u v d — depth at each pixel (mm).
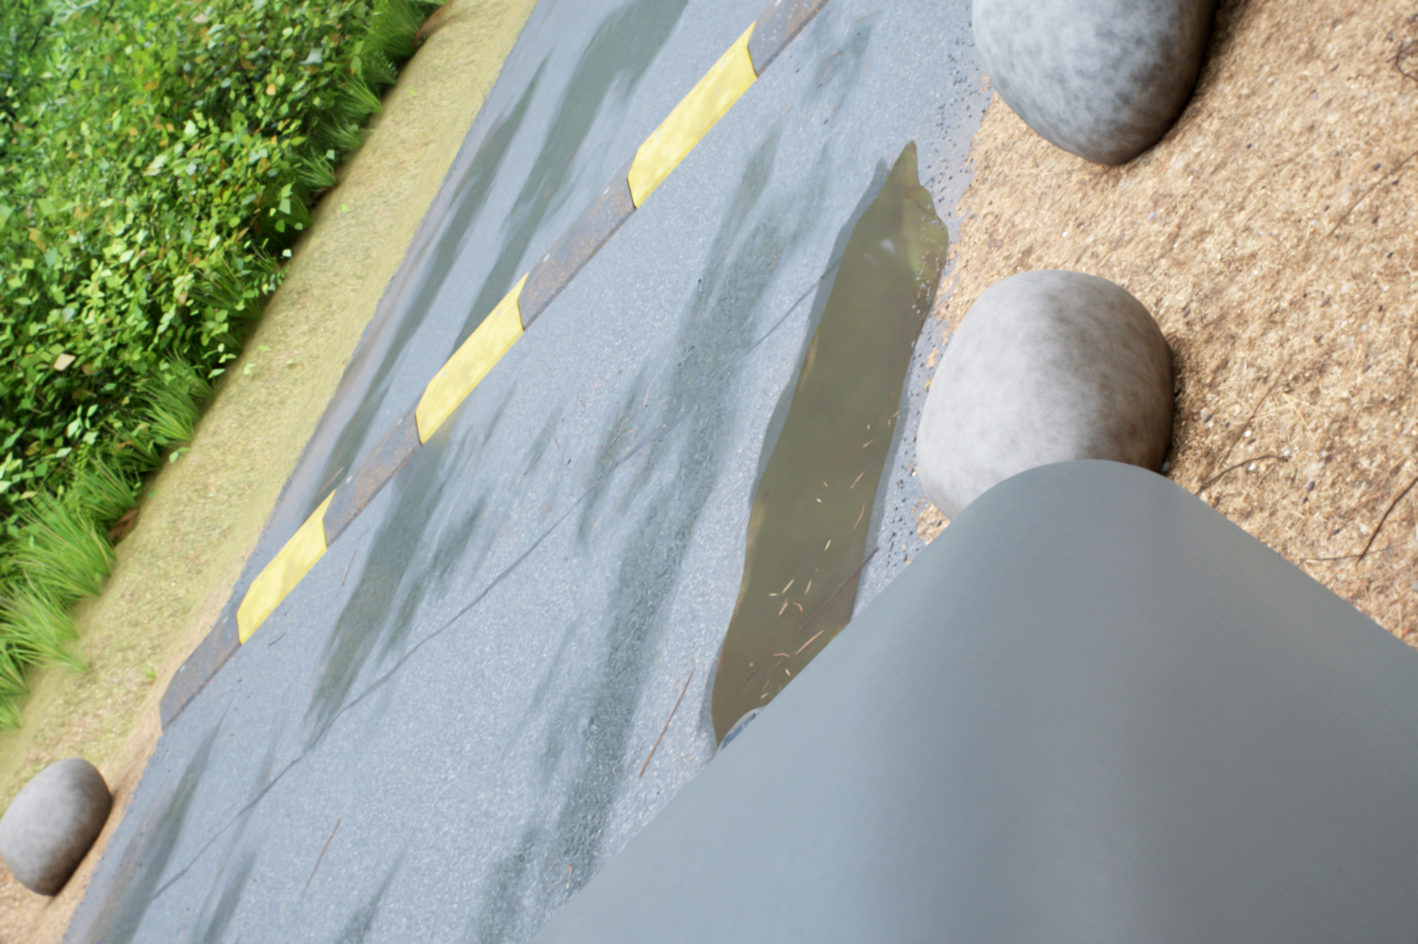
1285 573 71
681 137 6337
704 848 51
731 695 3526
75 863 7584
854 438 3772
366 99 12613
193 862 6077
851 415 3854
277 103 12058
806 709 59
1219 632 56
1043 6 3438
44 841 7543
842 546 3520
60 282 11200
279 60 13142
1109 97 3392
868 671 52
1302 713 54
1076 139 3476
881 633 58
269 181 12046
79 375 10700
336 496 7303
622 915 54
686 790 76
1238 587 63
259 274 12285
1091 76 3394
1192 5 3410
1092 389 2729
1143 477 71
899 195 4396
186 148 12379
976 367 2813
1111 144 3444
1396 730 61
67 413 11194
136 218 11401
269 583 7440
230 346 10865
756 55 6173
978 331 2853
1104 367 2761
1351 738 56
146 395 10303
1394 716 62
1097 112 3413
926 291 3920
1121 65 3375
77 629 9295
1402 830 51
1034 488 68
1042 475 71
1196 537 66
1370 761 55
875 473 3593
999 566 57
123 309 11390
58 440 10400
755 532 3898
